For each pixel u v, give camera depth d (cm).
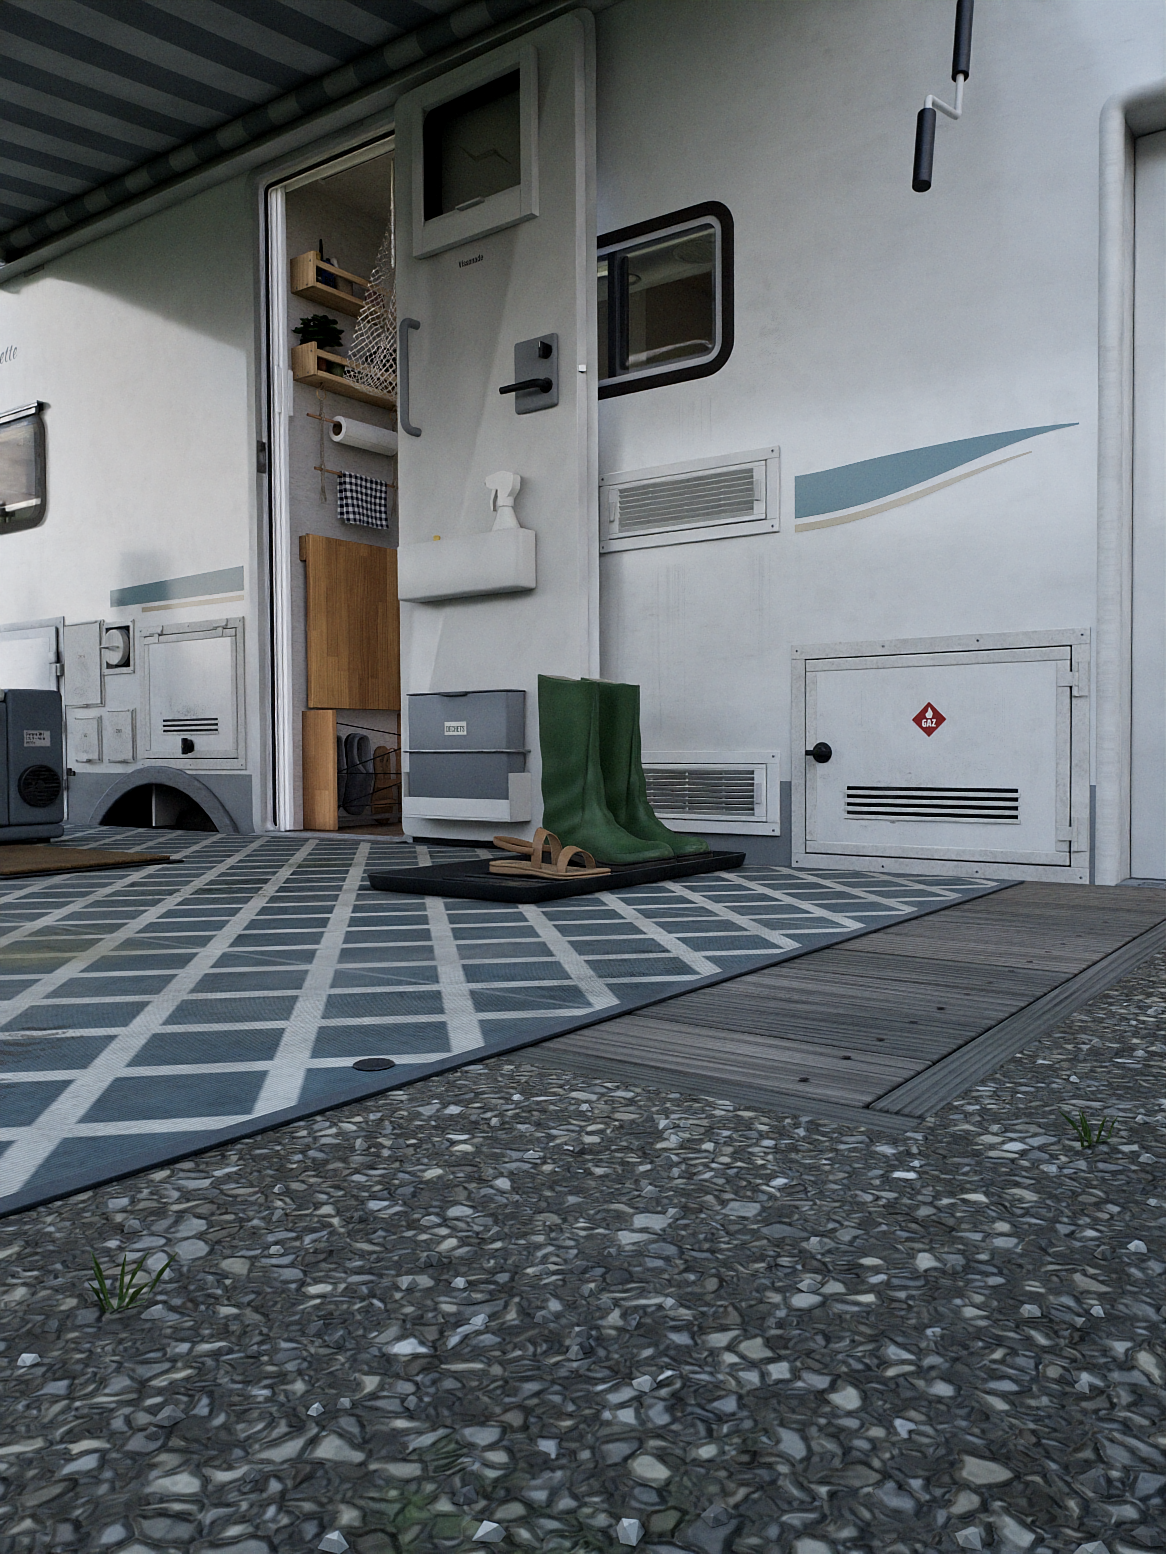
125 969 129.1
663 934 150.8
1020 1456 40.3
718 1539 36.2
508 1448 40.9
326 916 169.0
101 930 157.3
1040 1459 40.1
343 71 301.4
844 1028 101.7
